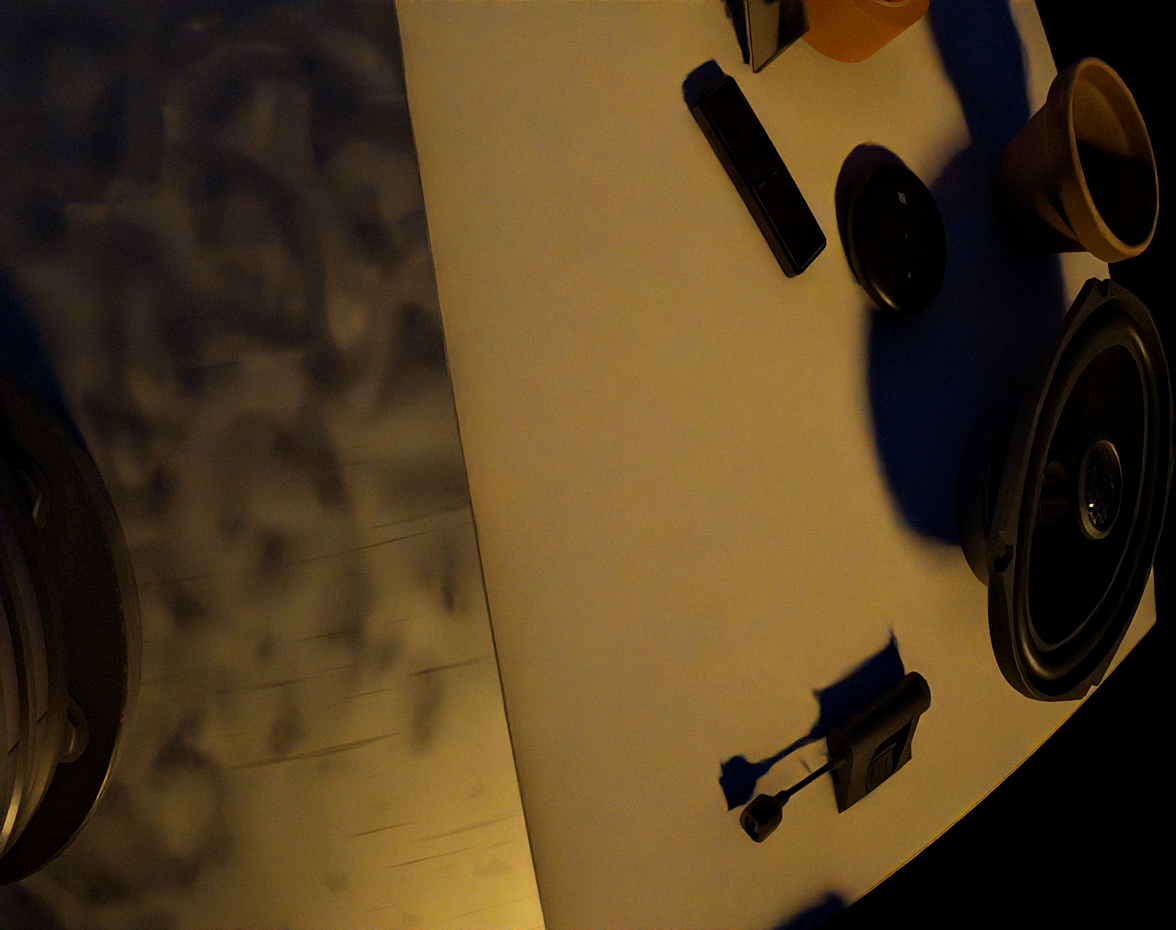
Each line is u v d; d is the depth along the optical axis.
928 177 0.510
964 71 0.542
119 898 0.294
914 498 0.461
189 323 0.358
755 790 0.400
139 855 0.303
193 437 0.349
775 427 0.443
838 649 0.429
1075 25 1.712
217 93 0.381
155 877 0.302
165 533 0.338
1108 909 1.289
